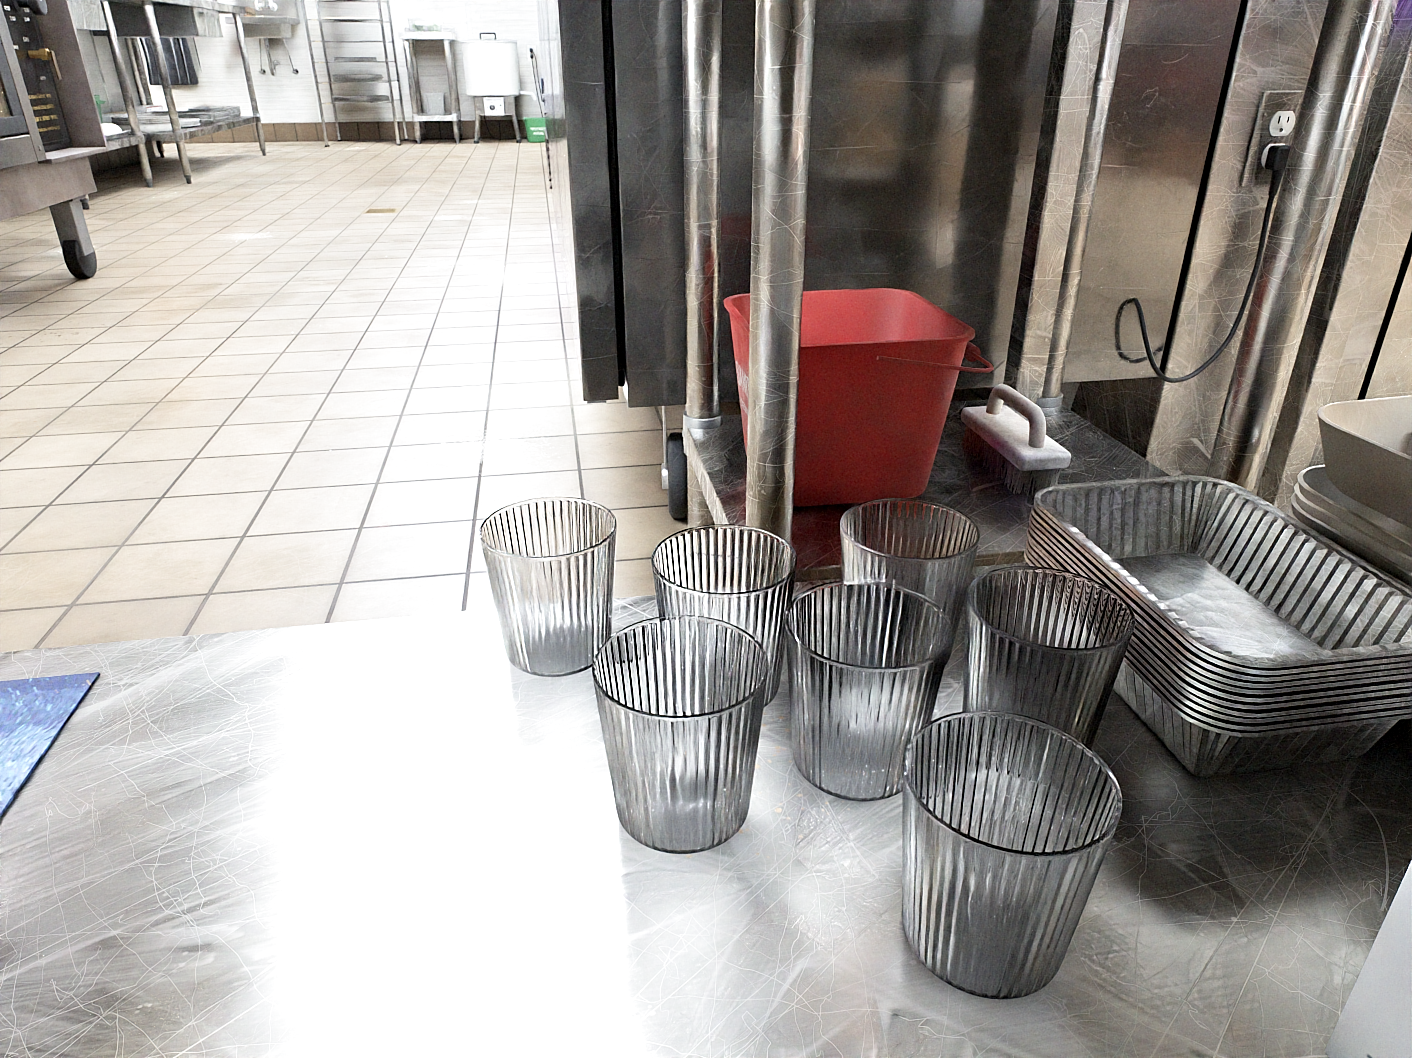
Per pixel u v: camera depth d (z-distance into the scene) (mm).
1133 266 1247
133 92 6028
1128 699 561
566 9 1011
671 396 1222
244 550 1271
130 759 527
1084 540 567
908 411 879
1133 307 1274
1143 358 1311
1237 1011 386
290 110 7332
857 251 1177
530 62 7456
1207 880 448
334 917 430
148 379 1948
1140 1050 371
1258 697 460
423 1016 386
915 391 869
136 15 5076
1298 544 576
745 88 1072
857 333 1033
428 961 409
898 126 1118
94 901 439
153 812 490
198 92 7178
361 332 2275
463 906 435
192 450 1595
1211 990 395
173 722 557
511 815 488
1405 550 541
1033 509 622
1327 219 752
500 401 1817
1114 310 1271
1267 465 1322
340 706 570
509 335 2246
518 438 1640
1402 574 544
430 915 431
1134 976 401
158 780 512
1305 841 470
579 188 1093
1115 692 580
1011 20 1087
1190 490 645
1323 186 738
